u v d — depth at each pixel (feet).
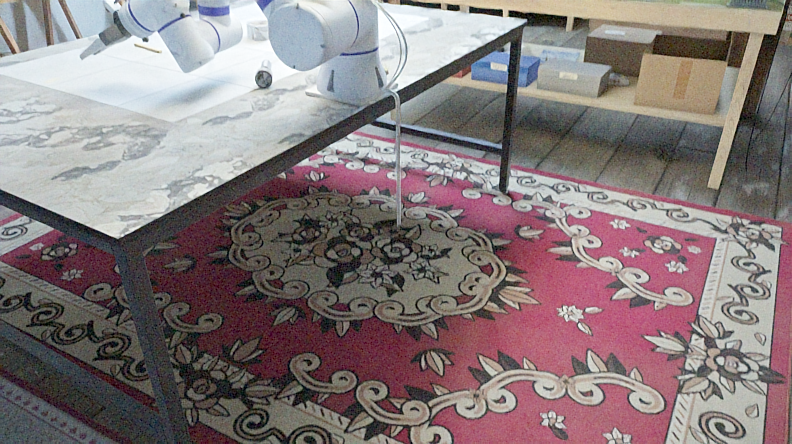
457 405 5.726
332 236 8.287
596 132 11.277
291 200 9.170
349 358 6.279
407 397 5.818
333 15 4.786
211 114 5.335
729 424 5.521
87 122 5.202
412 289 7.258
